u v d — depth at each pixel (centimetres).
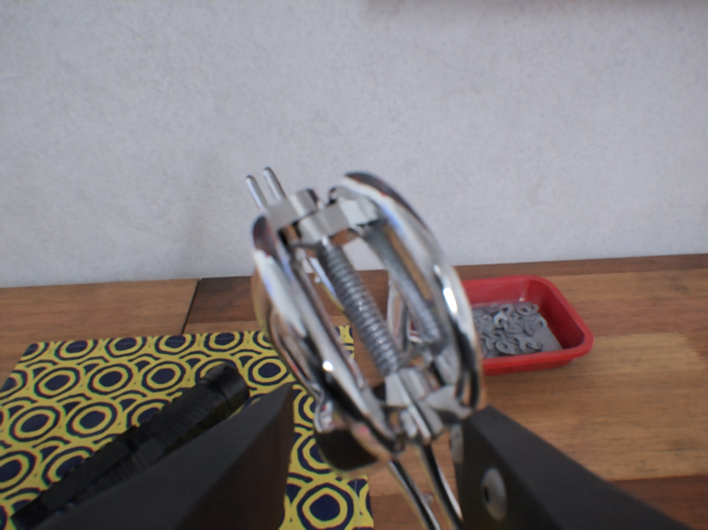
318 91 43.9
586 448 33.9
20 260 51.1
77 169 46.4
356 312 6.4
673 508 30.5
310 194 7.0
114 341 43.0
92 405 37.5
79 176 46.8
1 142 44.7
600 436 34.6
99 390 38.7
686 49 43.9
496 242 52.9
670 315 44.6
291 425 9.8
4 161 45.7
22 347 42.8
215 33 41.1
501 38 42.5
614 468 32.7
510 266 51.0
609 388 38.0
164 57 41.8
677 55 44.1
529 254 53.9
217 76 42.8
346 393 5.2
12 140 44.7
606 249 54.1
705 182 50.7
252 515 7.5
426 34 42.0
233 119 44.8
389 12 41.0
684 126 47.5
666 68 44.6
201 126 45.0
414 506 9.5
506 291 45.2
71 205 48.3
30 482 32.4
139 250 51.2
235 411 35.7
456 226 51.7
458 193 49.7
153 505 5.7
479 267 51.0
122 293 48.6
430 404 5.9
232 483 6.7
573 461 6.7
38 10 39.5
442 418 5.8
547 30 42.4
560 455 6.9
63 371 40.3
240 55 42.0
